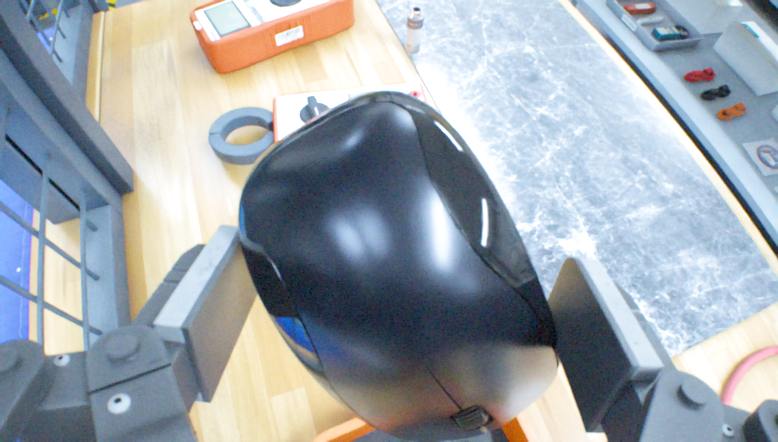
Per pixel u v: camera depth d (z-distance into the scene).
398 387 0.087
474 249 0.078
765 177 1.298
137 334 0.066
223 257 0.087
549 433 0.312
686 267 0.375
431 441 0.127
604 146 0.436
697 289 0.365
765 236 1.521
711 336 0.345
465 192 0.077
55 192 0.293
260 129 0.437
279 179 0.079
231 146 0.392
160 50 0.493
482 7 0.539
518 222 0.391
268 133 0.399
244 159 0.392
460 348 0.082
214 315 0.081
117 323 0.313
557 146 0.434
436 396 0.089
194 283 0.079
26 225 0.247
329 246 0.074
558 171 0.419
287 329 0.088
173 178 0.407
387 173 0.074
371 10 0.533
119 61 0.485
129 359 0.062
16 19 0.232
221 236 0.093
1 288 0.349
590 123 0.451
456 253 0.076
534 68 0.487
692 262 0.378
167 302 0.074
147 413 0.055
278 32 0.461
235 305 0.093
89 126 0.327
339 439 0.287
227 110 0.448
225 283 0.086
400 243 0.073
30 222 0.381
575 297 0.096
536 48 0.505
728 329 0.351
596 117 0.455
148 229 0.381
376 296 0.075
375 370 0.084
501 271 0.081
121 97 0.457
